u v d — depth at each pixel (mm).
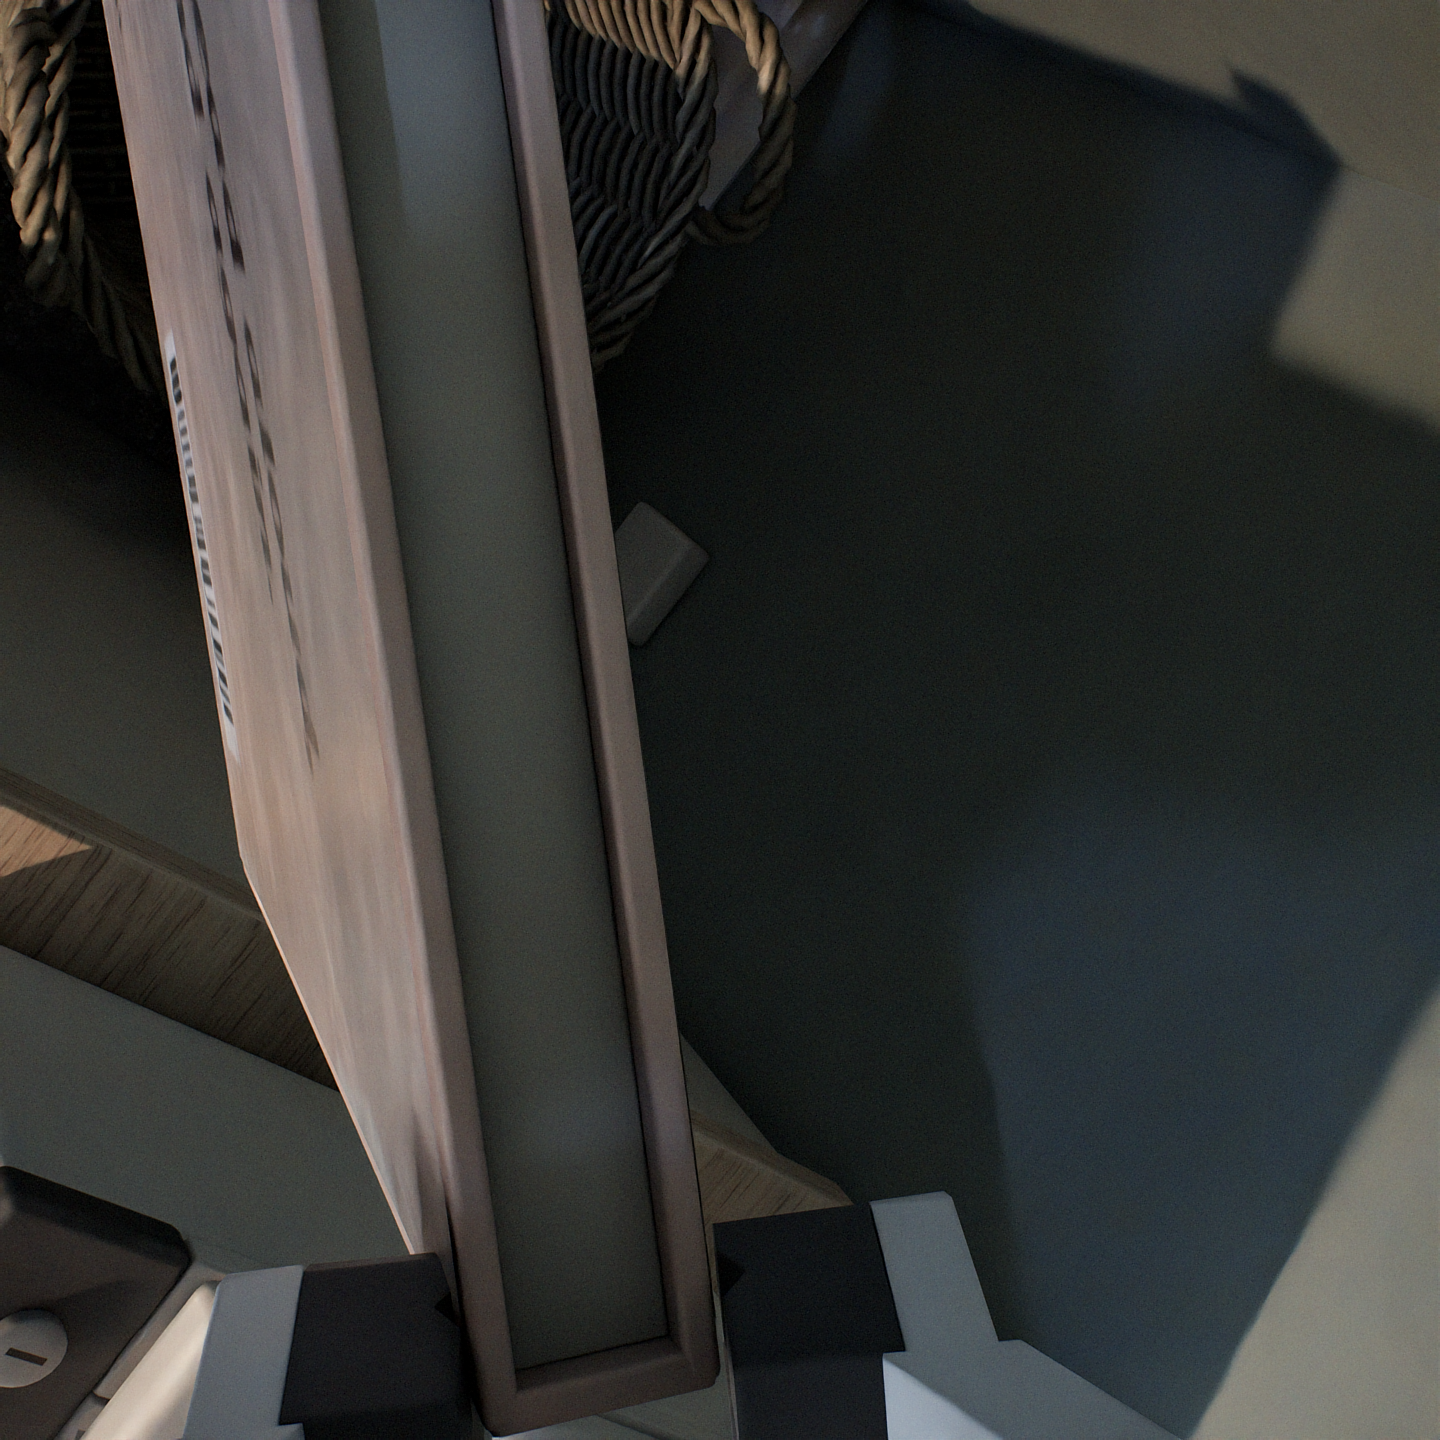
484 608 129
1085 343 1085
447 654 128
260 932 717
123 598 1036
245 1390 127
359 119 125
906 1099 950
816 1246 135
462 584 128
